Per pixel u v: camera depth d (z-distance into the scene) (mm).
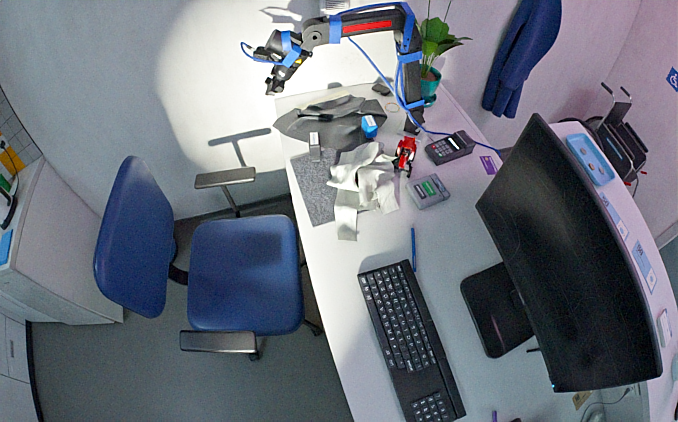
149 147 1013
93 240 1088
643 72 1061
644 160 1239
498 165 914
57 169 813
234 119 1083
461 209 806
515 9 921
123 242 543
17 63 327
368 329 614
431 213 795
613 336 272
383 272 675
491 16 949
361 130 941
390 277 674
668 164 1047
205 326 818
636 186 1359
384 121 1001
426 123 1010
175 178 1223
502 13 938
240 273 934
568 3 877
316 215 774
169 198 1318
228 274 929
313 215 773
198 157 1176
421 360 560
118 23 541
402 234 756
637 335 218
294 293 913
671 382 179
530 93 1458
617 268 278
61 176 855
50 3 289
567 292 395
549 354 438
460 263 712
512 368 545
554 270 429
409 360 557
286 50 611
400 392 519
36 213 636
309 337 1251
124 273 525
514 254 550
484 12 928
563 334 400
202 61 816
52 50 431
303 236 742
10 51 260
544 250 453
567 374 373
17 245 474
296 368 1160
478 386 528
